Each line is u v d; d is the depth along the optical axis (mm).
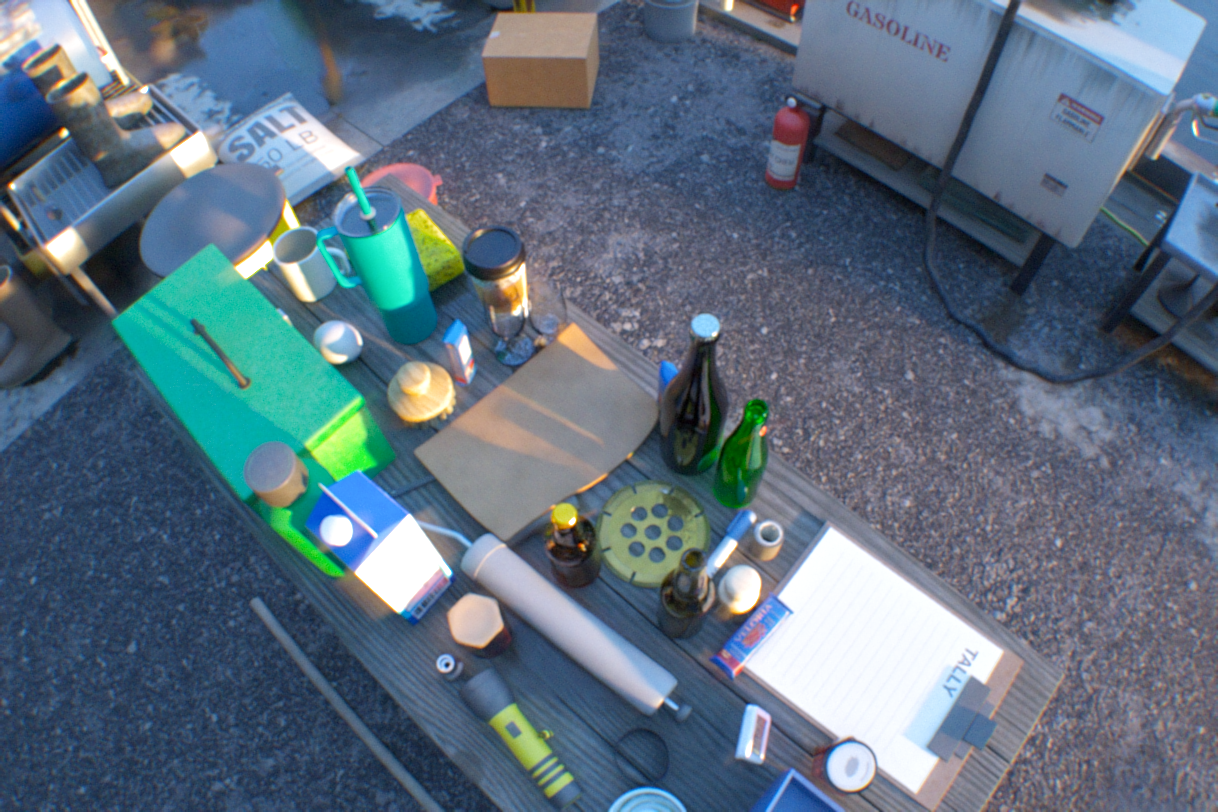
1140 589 1721
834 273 2256
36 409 2085
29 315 2015
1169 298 2007
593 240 2340
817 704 854
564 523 786
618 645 853
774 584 937
